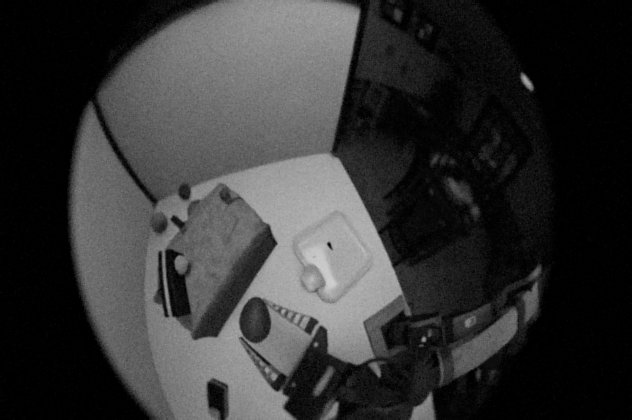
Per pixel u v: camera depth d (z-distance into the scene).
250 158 0.545
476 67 0.906
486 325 0.060
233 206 0.316
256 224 0.331
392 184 1.867
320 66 0.360
